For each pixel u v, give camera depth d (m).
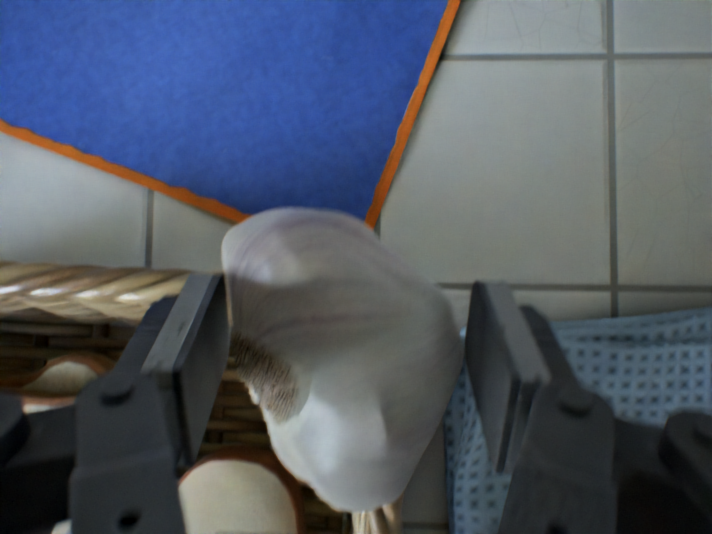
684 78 0.262
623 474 0.090
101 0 0.273
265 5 0.269
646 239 0.258
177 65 0.269
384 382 0.118
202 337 0.116
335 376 0.122
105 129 0.270
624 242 0.259
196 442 0.113
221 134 0.266
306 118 0.264
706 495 0.082
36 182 0.273
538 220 0.261
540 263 0.260
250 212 0.264
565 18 0.266
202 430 0.118
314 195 0.263
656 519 0.091
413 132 0.266
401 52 0.264
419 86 0.264
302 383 0.125
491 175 0.263
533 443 0.087
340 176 0.263
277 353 0.125
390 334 0.123
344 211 0.262
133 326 0.261
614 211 0.260
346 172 0.263
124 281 0.187
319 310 0.120
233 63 0.268
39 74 0.272
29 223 0.272
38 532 0.096
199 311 0.118
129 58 0.271
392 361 0.120
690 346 0.240
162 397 0.101
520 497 0.072
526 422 0.098
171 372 0.102
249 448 0.231
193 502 0.216
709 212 0.258
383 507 0.180
